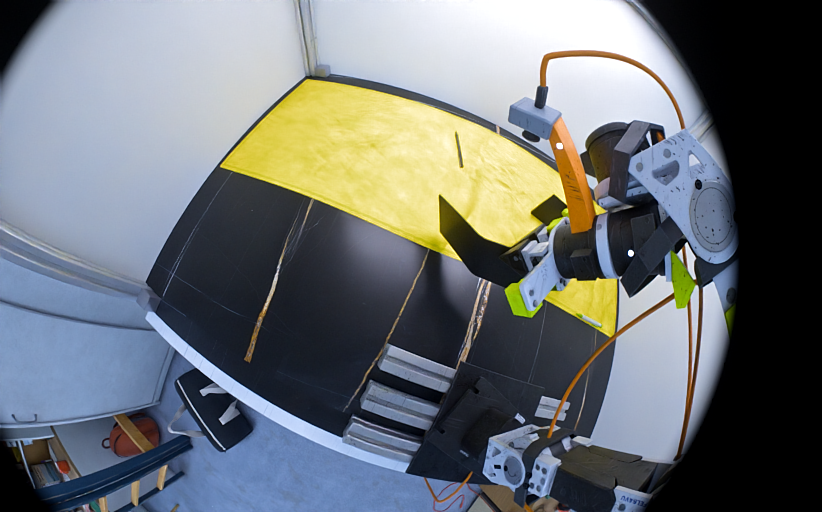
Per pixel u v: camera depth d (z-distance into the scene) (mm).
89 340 512
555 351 316
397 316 360
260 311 368
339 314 364
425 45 401
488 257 268
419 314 359
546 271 149
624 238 77
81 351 463
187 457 895
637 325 233
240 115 468
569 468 69
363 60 519
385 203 426
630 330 253
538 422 270
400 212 419
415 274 381
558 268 149
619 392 208
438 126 502
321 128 503
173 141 332
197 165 424
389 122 506
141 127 249
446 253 391
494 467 157
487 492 643
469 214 411
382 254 394
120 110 192
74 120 120
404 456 249
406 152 470
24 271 203
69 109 102
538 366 311
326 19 411
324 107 533
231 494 818
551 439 116
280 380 330
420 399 302
